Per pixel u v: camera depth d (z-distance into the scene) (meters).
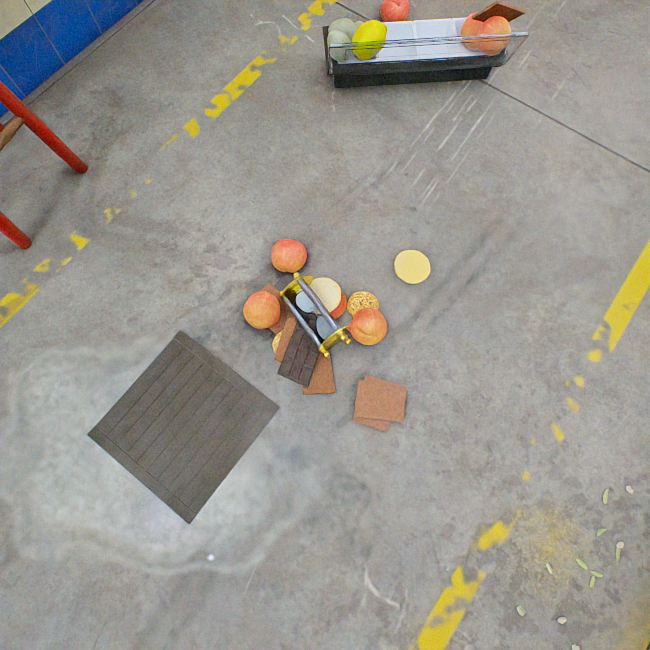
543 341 1.033
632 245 1.112
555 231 1.124
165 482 0.931
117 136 1.213
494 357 1.021
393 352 1.025
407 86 1.270
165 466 0.941
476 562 0.889
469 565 0.888
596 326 1.045
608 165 1.187
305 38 1.326
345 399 0.991
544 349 1.027
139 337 1.035
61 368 1.011
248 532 0.906
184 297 1.066
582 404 0.988
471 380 1.004
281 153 1.197
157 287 1.074
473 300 1.065
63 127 1.222
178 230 1.123
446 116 1.236
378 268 1.091
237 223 1.129
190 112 1.239
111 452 0.949
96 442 0.956
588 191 1.161
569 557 0.892
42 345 1.028
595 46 1.318
